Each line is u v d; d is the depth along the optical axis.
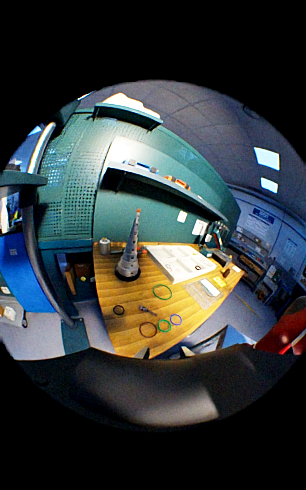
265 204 1.806
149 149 0.356
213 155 1.574
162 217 0.667
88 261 0.964
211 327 1.111
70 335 0.546
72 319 0.668
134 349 0.164
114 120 0.165
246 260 2.458
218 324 1.163
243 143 0.552
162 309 0.287
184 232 0.865
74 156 0.223
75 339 0.542
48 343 0.338
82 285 0.905
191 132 0.985
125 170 0.282
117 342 0.167
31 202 0.150
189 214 0.779
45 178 0.132
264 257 2.143
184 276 0.420
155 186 0.516
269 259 1.981
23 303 0.302
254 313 1.402
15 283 0.225
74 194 0.353
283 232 1.405
